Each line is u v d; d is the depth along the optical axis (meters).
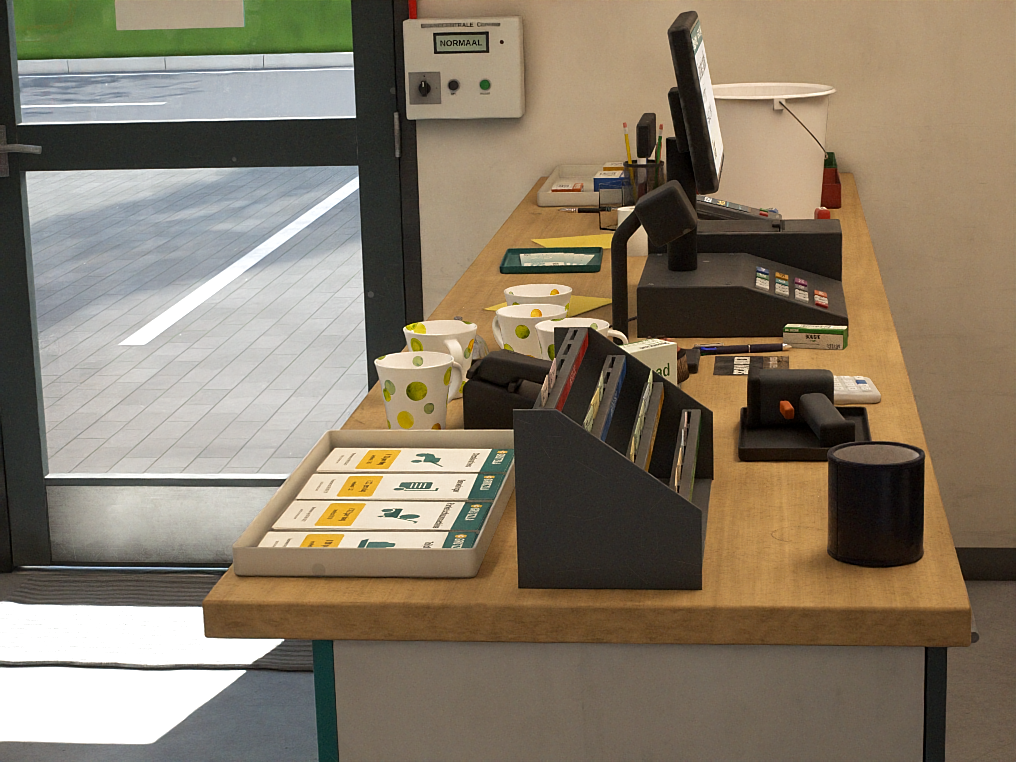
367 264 4.995
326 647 2.005
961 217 4.811
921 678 1.944
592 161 4.881
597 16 4.808
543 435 1.970
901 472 2.016
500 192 4.921
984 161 4.777
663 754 1.990
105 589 5.102
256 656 4.620
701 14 4.780
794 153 3.883
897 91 4.766
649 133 3.104
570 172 4.839
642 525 1.978
